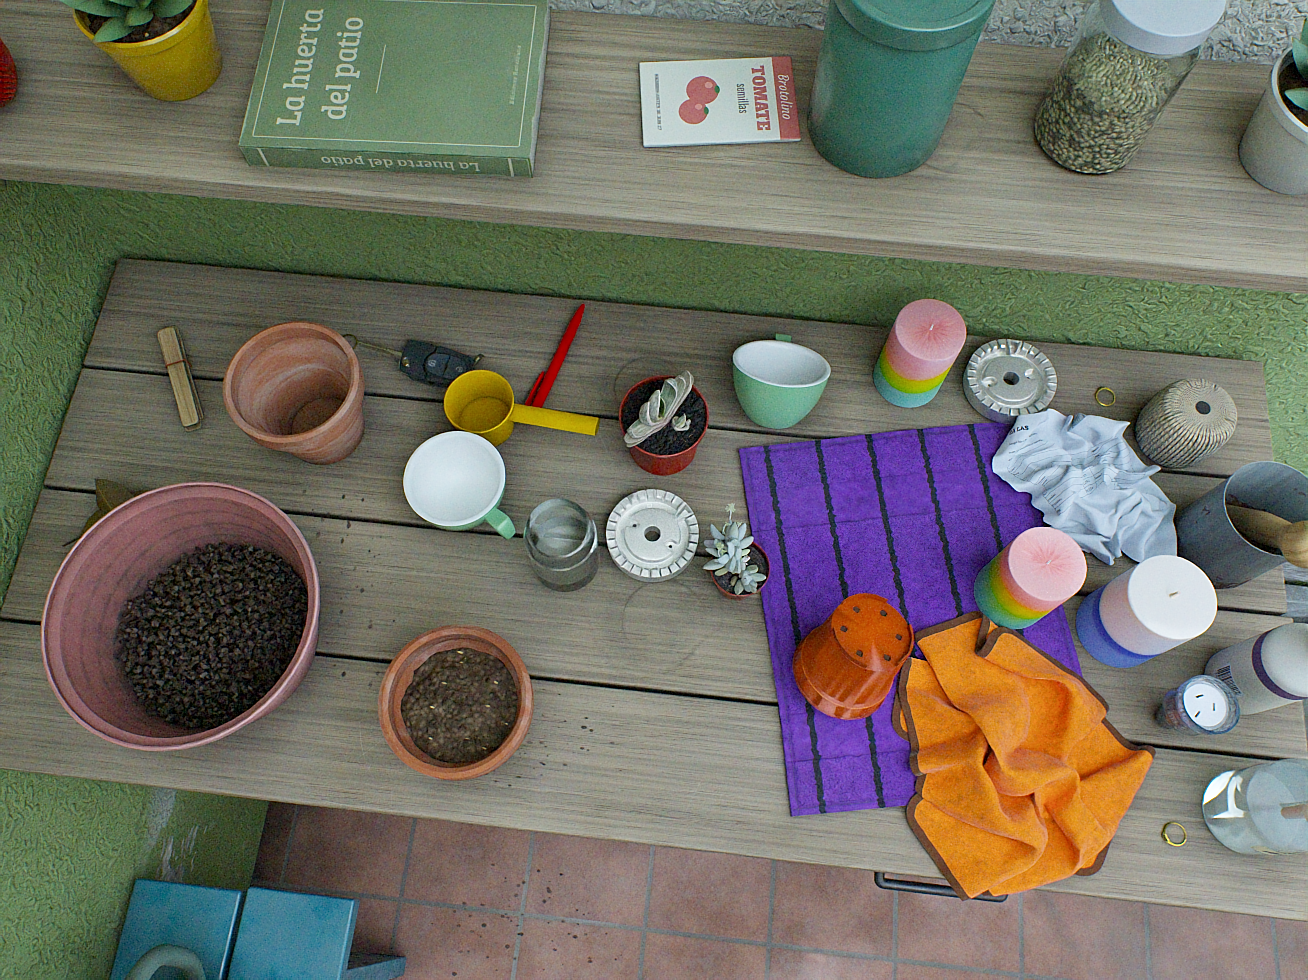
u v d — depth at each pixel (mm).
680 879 1705
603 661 968
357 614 986
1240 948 1659
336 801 926
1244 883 893
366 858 1722
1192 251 663
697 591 990
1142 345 1094
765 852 906
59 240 1046
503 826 918
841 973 1653
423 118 682
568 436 1049
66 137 705
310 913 1284
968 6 571
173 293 1113
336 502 1026
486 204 683
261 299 1109
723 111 701
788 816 917
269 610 962
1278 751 932
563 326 1093
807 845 908
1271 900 888
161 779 934
